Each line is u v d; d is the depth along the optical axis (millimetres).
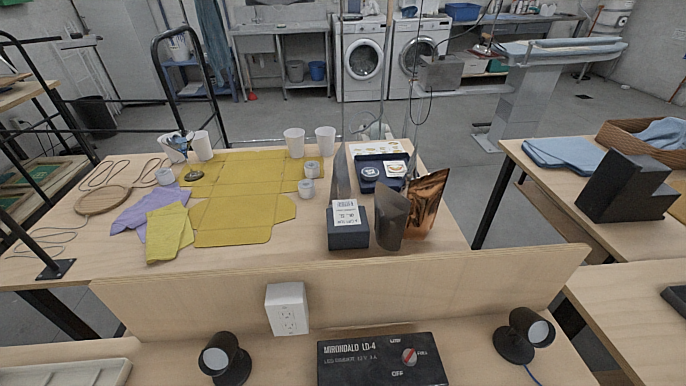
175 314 596
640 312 640
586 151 1260
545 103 2644
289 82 4222
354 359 565
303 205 1019
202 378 597
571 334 1128
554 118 3473
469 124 3409
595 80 4486
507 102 2730
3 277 811
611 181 900
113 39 3575
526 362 593
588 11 4287
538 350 622
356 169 1147
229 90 4185
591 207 974
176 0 3868
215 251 864
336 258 831
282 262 825
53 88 2334
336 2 4004
